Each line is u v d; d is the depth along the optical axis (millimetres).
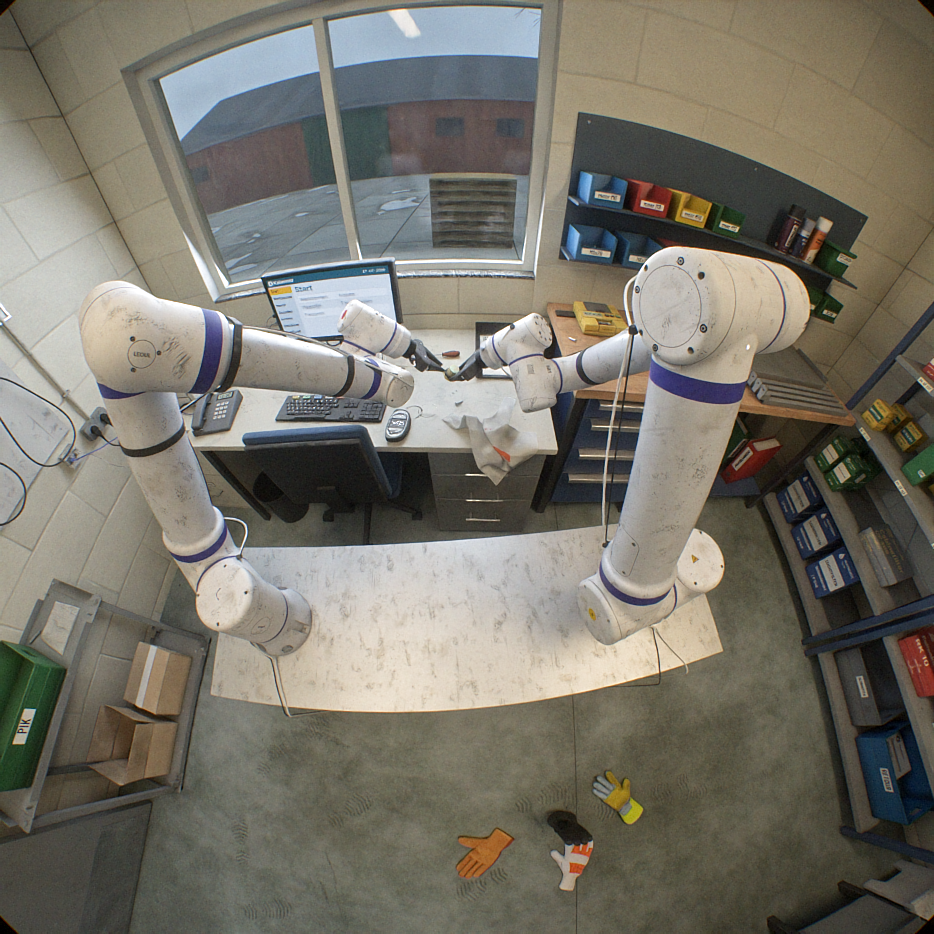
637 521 480
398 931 593
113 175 707
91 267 822
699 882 626
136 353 268
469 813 917
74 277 757
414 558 934
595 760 1027
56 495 796
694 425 348
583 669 741
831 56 357
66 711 658
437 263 1305
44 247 596
